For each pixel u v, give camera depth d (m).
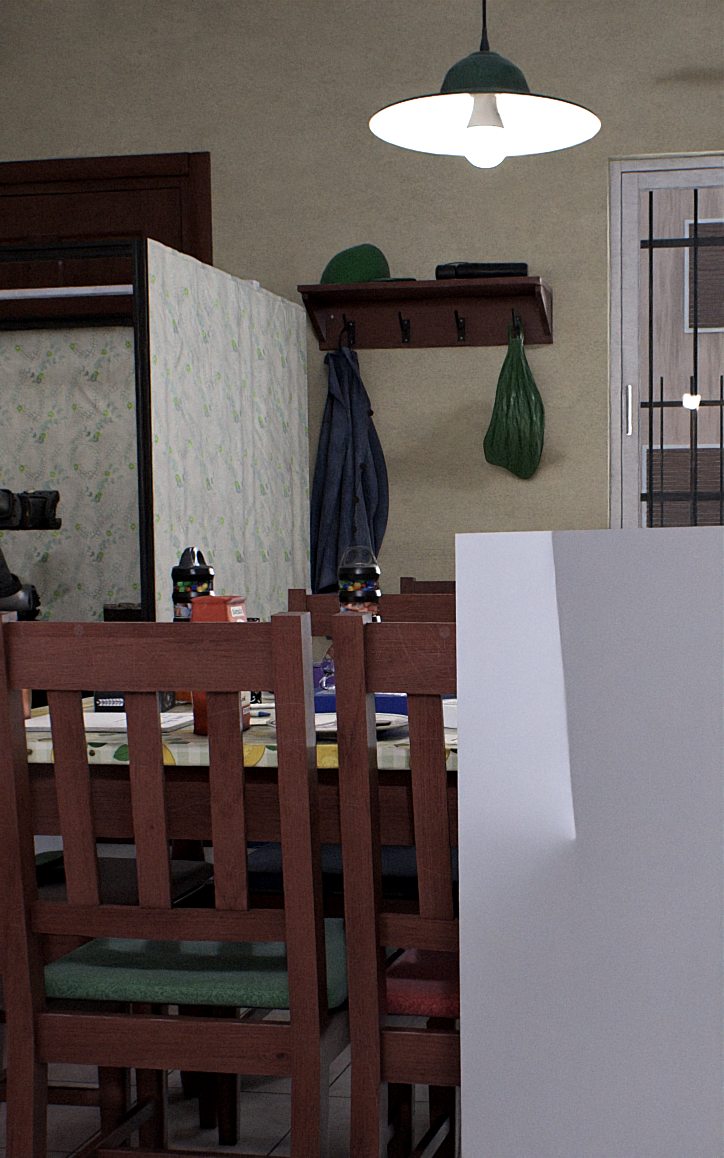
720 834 0.923
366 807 1.809
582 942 1.074
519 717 1.141
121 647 1.827
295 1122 1.877
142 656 1.823
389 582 4.390
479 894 1.213
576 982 1.084
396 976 1.960
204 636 1.814
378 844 1.842
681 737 0.955
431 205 4.282
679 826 0.961
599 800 1.045
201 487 3.380
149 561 3.171
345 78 4.294
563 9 4.177
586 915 1.067
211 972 1.979
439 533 4.353
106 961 2.033
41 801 2.091
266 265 4.376
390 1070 1.866
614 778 1.027
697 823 0.943
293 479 3.953
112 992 1.955
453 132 2.400
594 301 4.226
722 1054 0.931
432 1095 2.254
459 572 1.219
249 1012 2.756
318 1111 1.872
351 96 4.295
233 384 3.552
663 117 4.154
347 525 4.229
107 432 4.148
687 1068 0.965
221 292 3.475
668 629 0.962
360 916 1.833
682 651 0.949
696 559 0.932
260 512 3.727
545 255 4.239
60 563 4.208
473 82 2.229
